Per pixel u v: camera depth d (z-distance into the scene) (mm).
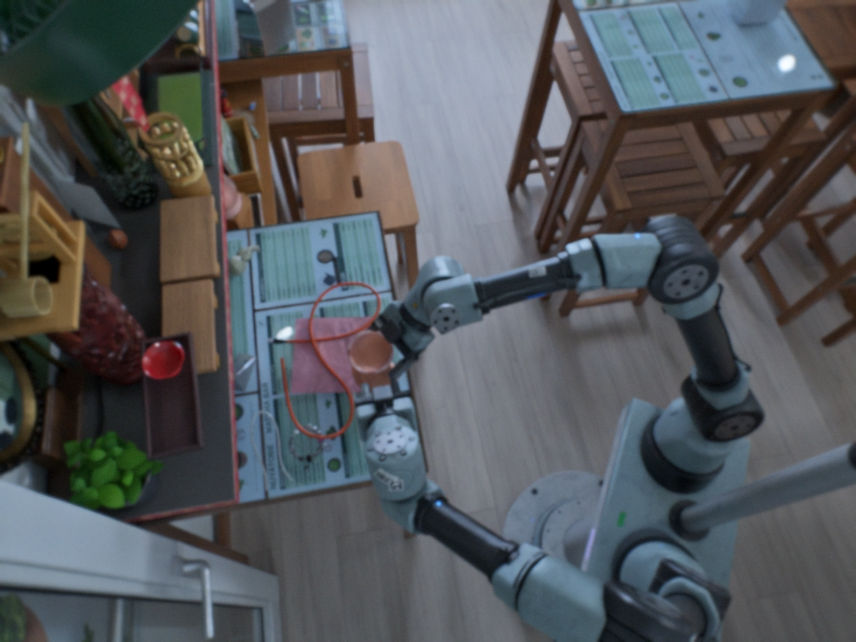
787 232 2712
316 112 1979
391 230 1791
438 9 3320
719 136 1976
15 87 504
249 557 2058
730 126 1996
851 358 2444
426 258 2606
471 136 2919
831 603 2039
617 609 689
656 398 2347
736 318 2512
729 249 2664
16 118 1070
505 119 2973
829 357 2443
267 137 1686
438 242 2644
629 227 2704
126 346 967
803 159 2063
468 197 2756
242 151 1653
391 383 1045
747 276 2604
